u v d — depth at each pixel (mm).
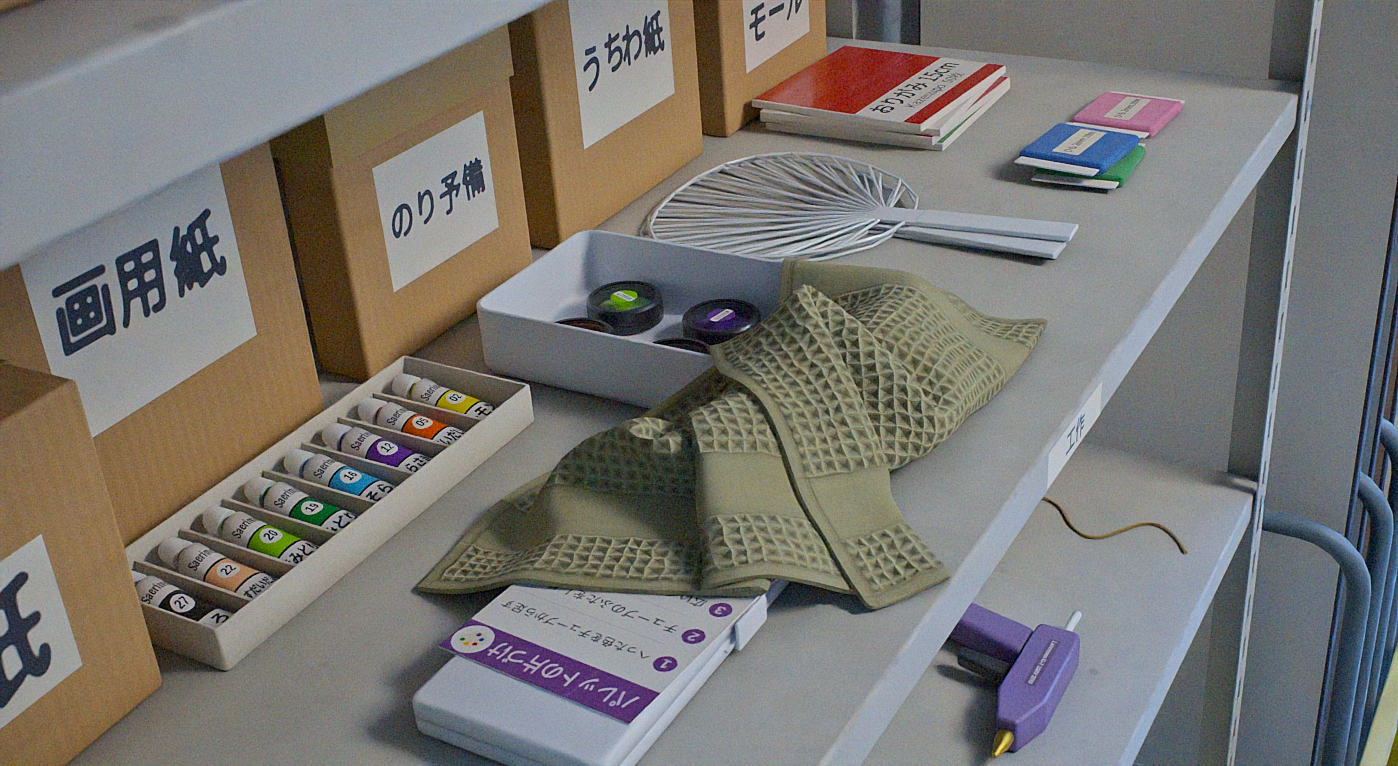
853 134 1276
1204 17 1424
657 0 1175
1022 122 1285
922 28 1566
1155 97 1296
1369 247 1438
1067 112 1297
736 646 725
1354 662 1588
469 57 994
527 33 1060
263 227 877
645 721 667
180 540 807
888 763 1205
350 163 927
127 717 722
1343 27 1368
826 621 744
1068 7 1483
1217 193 1134
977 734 1225
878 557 767
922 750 1214
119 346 804
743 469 777
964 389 856
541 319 1025
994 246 1069
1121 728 1219
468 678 697
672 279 1031
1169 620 1327
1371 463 1652
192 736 707
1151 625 1323
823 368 827
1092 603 1354
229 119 315
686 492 799
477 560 800
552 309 1034
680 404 873
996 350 923
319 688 729
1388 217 1418
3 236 276
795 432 797
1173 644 1300
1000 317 995
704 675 707
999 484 833
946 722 1240
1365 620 1566
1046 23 1500
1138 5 1449
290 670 742
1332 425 1530
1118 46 1475
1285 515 1563
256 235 874
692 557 756
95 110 287
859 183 1184
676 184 1226
